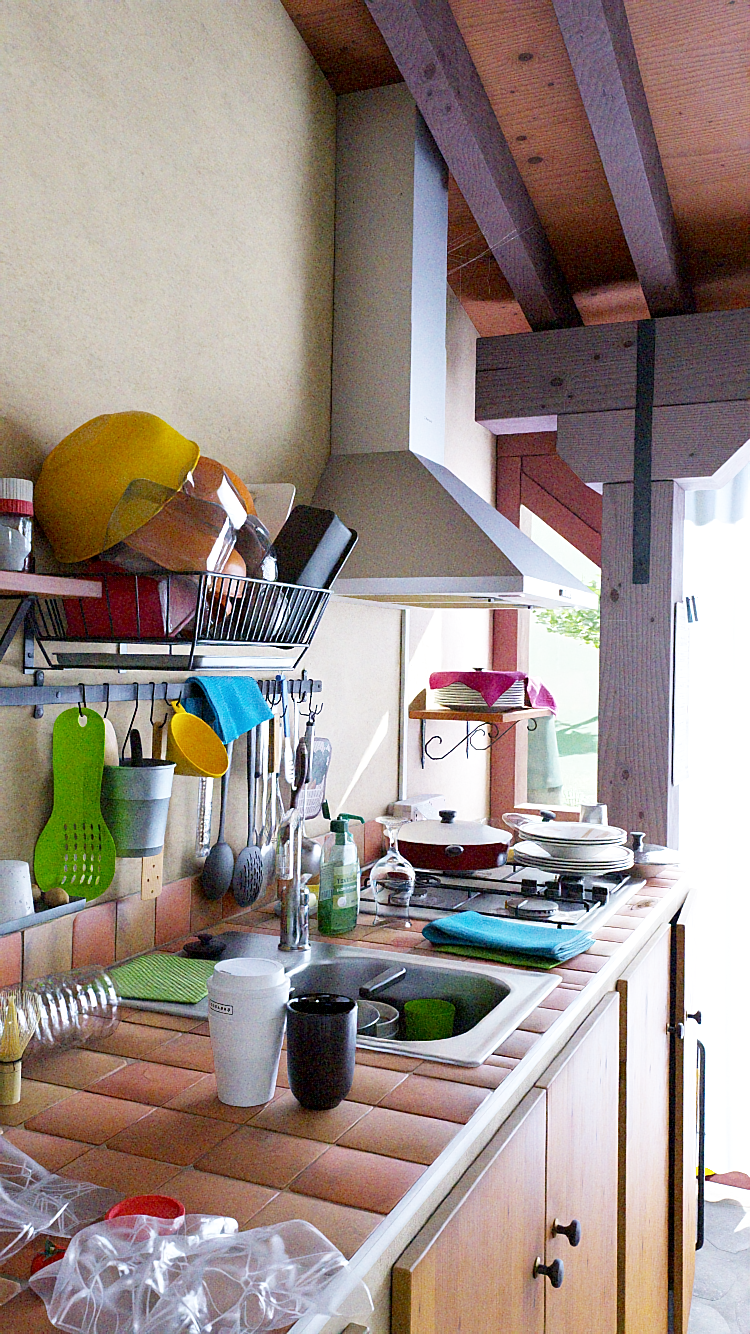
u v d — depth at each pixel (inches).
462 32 85.40
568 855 89.90
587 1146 60.28
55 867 62.10
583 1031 60.48
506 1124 48.23
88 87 64.22
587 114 84.73
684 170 97.67
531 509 133.29
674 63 86.13
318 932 75.50
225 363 77.99
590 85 81.86
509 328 126.53
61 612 62.52
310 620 63.64
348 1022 45.82
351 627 97.90
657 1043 80.75
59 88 61.94
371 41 87.30
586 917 80.57
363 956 69.10
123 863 68.21
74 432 59.54
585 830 94.63
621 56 80.80
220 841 75.67
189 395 73.92
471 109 87.90
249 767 78.13
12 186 58.68
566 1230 53.47
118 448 55.65
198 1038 54.29
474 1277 42.76
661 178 97.01
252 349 81.42
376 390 91.60
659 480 109.27
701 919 118.29
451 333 120.04
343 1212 37.67
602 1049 63.55
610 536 111.00
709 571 118.98
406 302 90.64
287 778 82.36
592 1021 62.19
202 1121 44.76
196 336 74.65
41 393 60.79
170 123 71.65
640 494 109.62
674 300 107.75
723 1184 118.16
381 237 91.60
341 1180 39.95
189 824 74.78
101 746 61.41
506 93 91.02
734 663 117.87
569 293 117.48
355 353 92.41
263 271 82.69
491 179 93.24
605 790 111.01
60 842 62.32
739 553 118.12
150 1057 51.69
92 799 61.89
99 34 65.12
